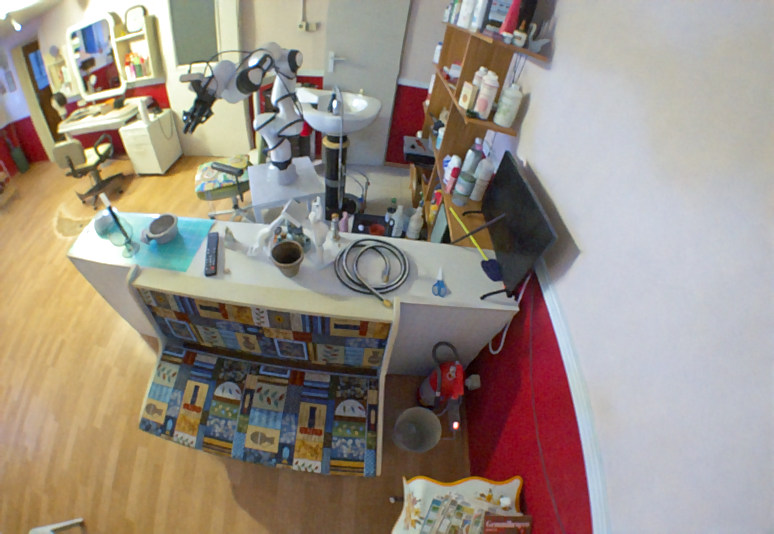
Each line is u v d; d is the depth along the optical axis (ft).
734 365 0.851
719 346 0.985
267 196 4.604
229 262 3.178
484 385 4.230
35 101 5.747
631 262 1.849
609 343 1.975
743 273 0.883
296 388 3.397
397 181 9.353
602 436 1.771
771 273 0.692
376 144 9.160
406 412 3.983
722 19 0.662
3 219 5.203
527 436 2.826
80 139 7.581
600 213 2.251
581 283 2.457
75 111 6.556
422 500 2.400
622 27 1.630
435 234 5.186
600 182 2.247
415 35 6.519
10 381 2.631
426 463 4.176
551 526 1.898
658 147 1.540
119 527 2.154
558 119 2.891
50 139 7.510
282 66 3.636
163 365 3.156
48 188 6.800
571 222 2.686
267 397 3.239
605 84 2.038
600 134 2.205
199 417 2.850
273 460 2.755
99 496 2.346
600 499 1.488
